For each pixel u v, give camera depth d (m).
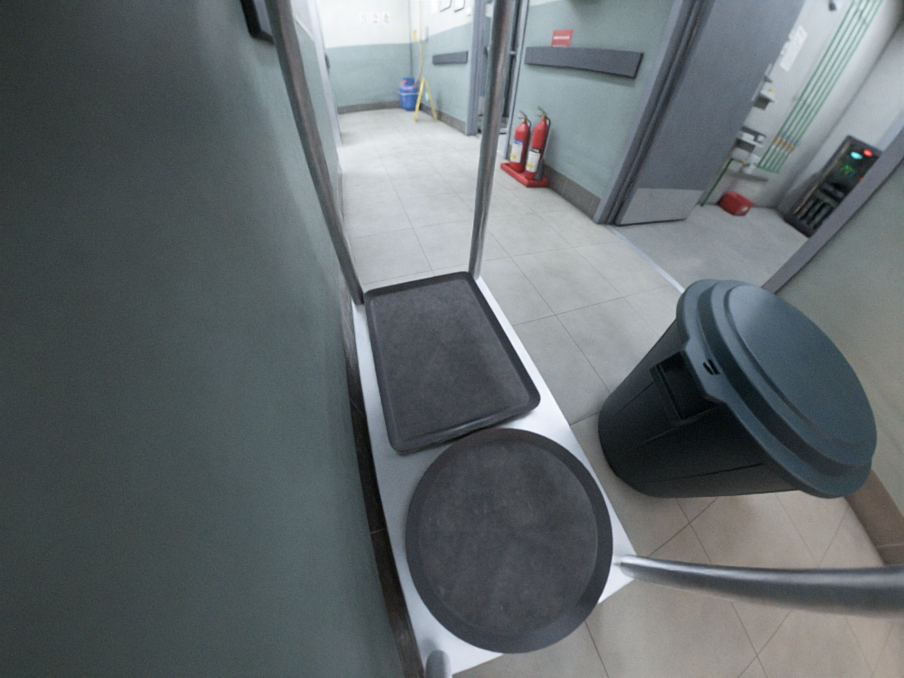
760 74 0.802
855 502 0.430
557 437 0.492
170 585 0.075
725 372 0.303
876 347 0.395
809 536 0.429
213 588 0.097
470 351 0.604
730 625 0.350
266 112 0.342
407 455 0.467
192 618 0.077
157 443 0.100
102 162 0.081
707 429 0.331
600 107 1.158
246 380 0.203
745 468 0.283
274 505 0.187
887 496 0.340
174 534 0.090
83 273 0.074
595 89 1.136
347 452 0.452
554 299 1.026
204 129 0.175
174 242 0.139
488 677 0.353
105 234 0.086
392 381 0.551
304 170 0.588
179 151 0.144
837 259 0.468
